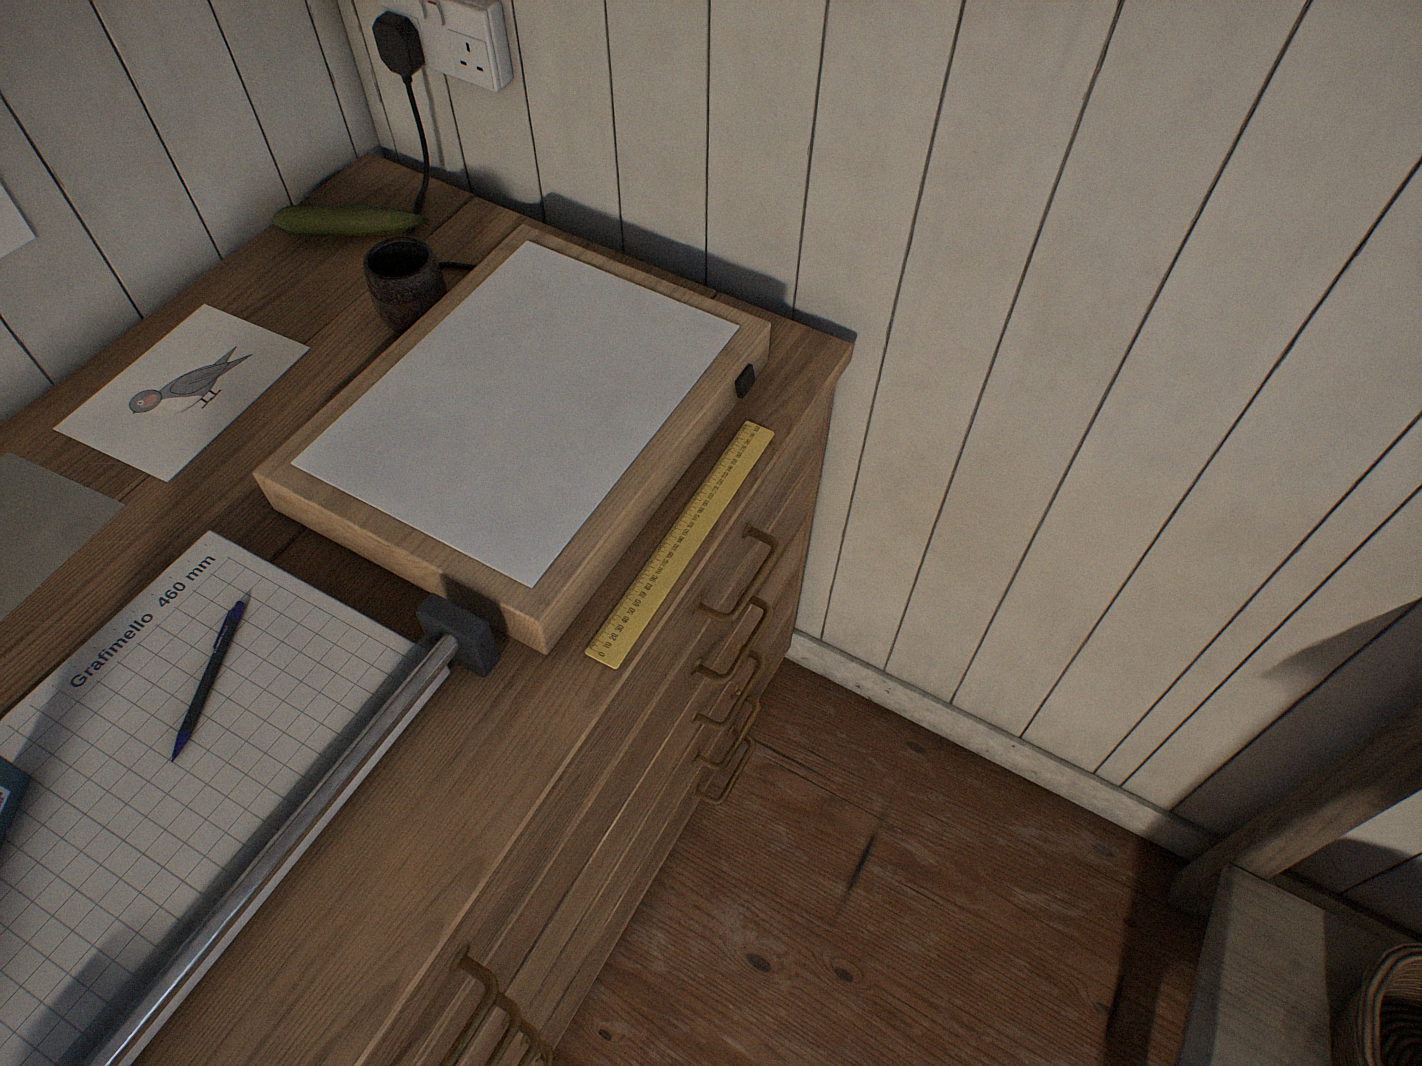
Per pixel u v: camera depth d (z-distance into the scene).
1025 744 1.561
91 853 0.725
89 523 0.931
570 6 0.993
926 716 1.647
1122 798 1.521
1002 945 1.479
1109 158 0.828
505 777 0.791
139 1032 0.631
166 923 0.698
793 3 0.870
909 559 1.372
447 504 0.873
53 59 0.917
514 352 0.983
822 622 1.621
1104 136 0.817
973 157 0.888
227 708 0.792
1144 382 0.968
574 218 1.215
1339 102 0.719
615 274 1.057
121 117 0.992
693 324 1.009
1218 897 1.317
